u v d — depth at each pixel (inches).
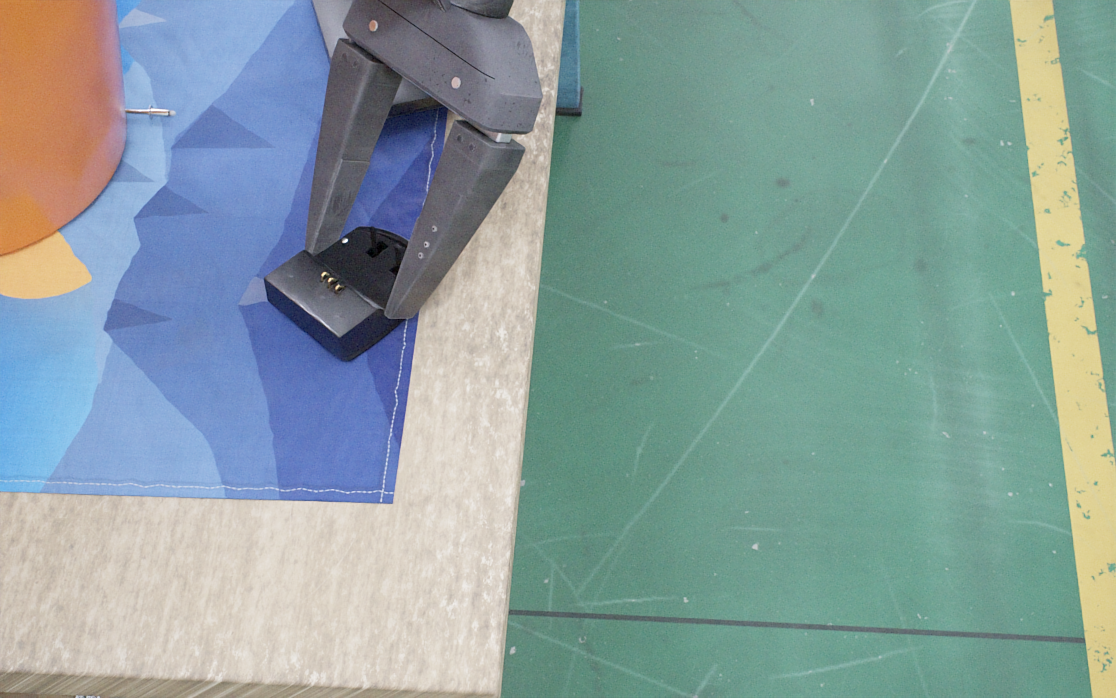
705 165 91.09
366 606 39.37
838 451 80.72
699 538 78.19
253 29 50.14
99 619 39.32
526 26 50.07
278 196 46.45
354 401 42.58
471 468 41.44
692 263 87.31
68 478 41.45
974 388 82.63
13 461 41.76
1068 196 89.38
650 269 87.14
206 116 48.19
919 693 73.69
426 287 42.76
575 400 82.64
